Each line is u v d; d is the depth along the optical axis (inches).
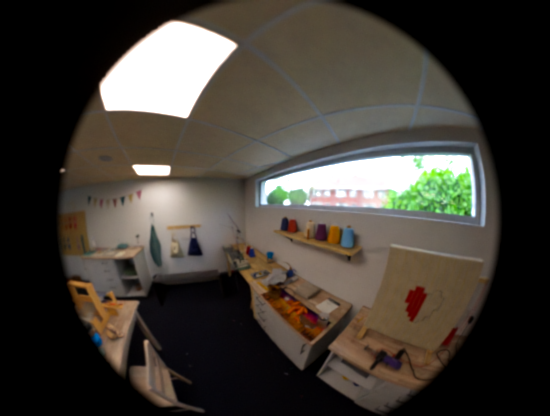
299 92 17.95
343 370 18.46
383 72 7.63
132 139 19.08
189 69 8.44
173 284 77.78
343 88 14.87
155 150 32.16
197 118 23.20
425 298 11.92
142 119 14.38
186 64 7.19
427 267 13.21
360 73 10.01
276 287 45.47
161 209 74.55
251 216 105.87
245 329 52.29
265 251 89.17
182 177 82.43
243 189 115.32
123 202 52.18
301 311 35.06
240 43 6.43
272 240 80.57
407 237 23.88
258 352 38.56
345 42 5.09
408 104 11.22
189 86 12.16
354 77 11.37
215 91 15.88
